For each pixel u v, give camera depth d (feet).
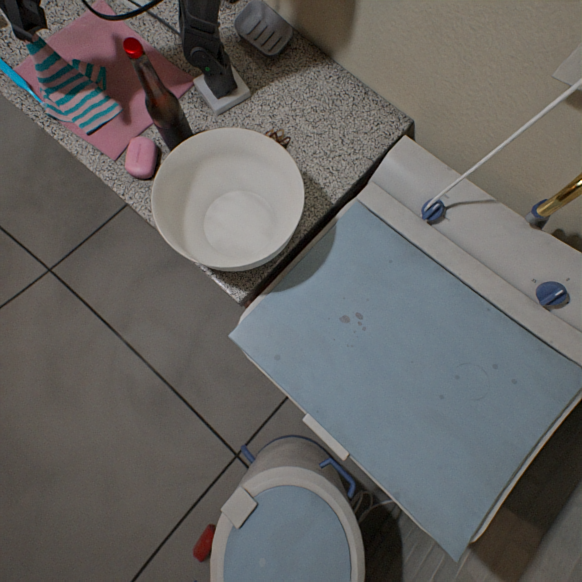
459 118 2.455
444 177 2.447
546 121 2.137
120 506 4.719
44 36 2.881
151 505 4.710
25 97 2.776
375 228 2.512
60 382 5.085
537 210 2.081
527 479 3.162
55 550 4.656
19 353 5.189
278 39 2.850
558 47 1.912
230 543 2.818
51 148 5.932
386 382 2.267
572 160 2.206
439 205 2.364
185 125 2.391
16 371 5.134
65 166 5.861
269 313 2.383
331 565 2.773
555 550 2.643
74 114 2.714
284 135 2.697
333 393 2.257
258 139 2.289
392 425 2.208
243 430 4.887
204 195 2.523
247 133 2.276
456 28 2.109
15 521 4.740
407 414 2.222
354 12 2.463
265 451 4.135
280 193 2.472
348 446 2.185
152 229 5.598
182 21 2.331
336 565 2.774
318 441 4.837
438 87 2.400
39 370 5.129
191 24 2.232
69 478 4.810
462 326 2.342
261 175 2.500
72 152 2.685
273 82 2.803
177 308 5.299
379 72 2.635
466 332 2.333
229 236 2.507
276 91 2.784
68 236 5.588
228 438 4.868
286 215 2.442
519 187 2.540
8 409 5.024
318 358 2.308
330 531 2.820
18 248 5.550
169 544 4.613
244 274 2.451
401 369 2.284
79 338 5.221
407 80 2.521
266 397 4.980
